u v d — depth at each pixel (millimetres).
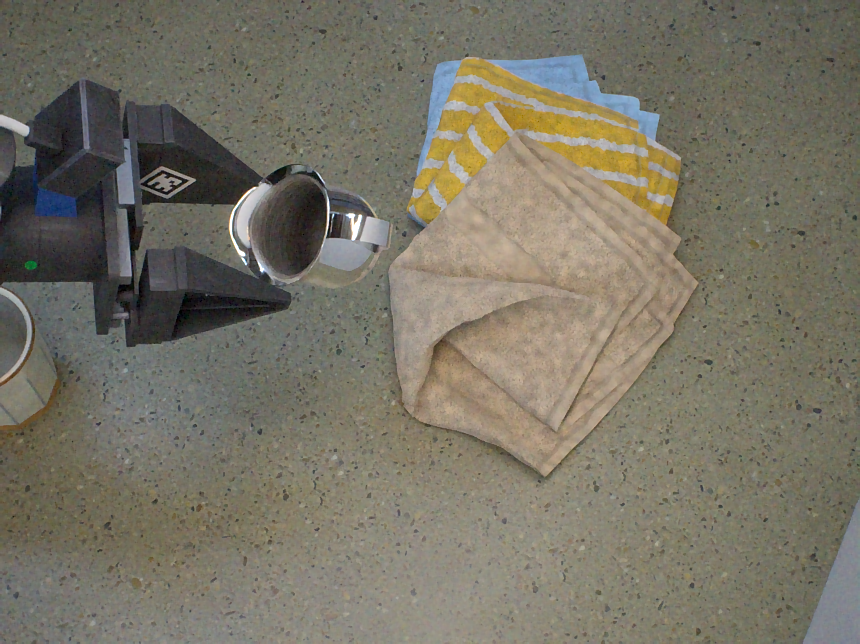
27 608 966
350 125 1117
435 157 1047
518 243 1014
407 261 1042
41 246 726
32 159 1102
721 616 970
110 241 720
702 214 1090
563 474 1008
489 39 1150
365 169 1102
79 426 1017
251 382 1032
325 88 1130
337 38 1148
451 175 1023
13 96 1123
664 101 1129
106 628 962
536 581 978
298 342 1045
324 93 1128
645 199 1048
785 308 1060
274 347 1043
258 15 1156
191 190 807
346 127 1116
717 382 1036
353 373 1036
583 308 1000
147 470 1005
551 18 1158
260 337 1046
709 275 1070
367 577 977
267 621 965
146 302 733
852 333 1053
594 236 1013
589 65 1141
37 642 957
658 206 1059
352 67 1138
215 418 1021
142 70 1134
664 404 1029
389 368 1038
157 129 761
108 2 1159
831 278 1070
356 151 1108
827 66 1143
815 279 1070
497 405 1018
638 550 987
